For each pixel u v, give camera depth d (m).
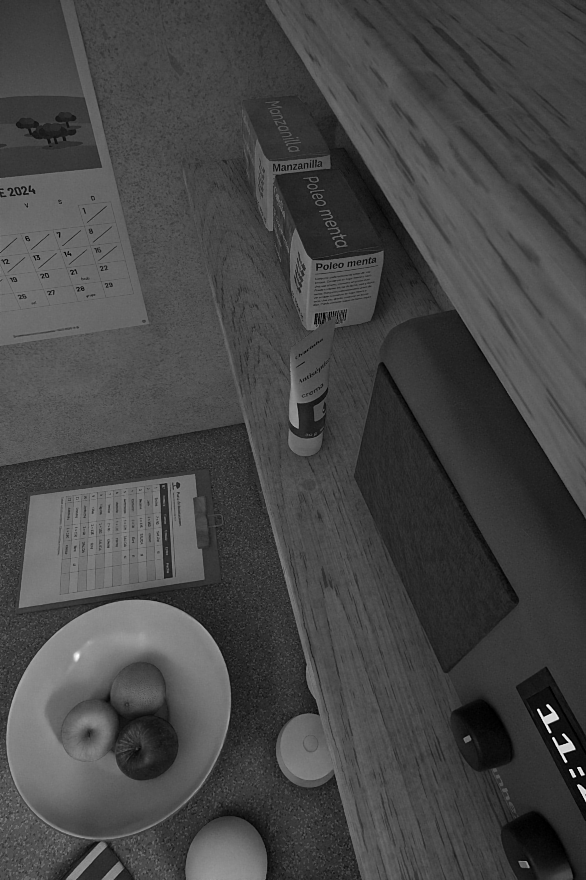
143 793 0.726
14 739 0.717
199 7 0.570
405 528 0.302
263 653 0.869
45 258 0.745
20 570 0.935
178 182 0.709
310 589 0.355
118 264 0.779
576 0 0.109
